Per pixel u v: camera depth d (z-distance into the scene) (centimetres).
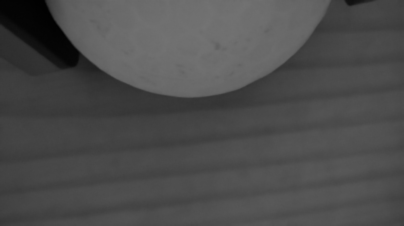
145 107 8.1
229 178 8.0
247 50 5.1
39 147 7.8
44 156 7.8
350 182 8.1
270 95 8.3
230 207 7.9
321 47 8.5
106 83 8.1
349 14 8.7
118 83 8.1
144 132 8.0
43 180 7.7
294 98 8.3
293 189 8.0
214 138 8.1
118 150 7.9
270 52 5.4
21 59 6.4
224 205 7.9
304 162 8.1
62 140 7.9
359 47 8.6
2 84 7.9
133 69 5.4
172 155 8.0
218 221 7.8
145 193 7.8
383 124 8.4
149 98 8.1
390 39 8.6
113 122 8.0
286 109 8.3
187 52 5.0
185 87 5.7
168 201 7.8
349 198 8.1
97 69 8.1
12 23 5.4
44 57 6.5
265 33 5.0
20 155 7.8
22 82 8.0
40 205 7.7
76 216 7.7
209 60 5.1
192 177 7.9
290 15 5.0
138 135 8.0
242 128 8.1
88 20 5.1
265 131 8.2
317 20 5.7
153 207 7.8
